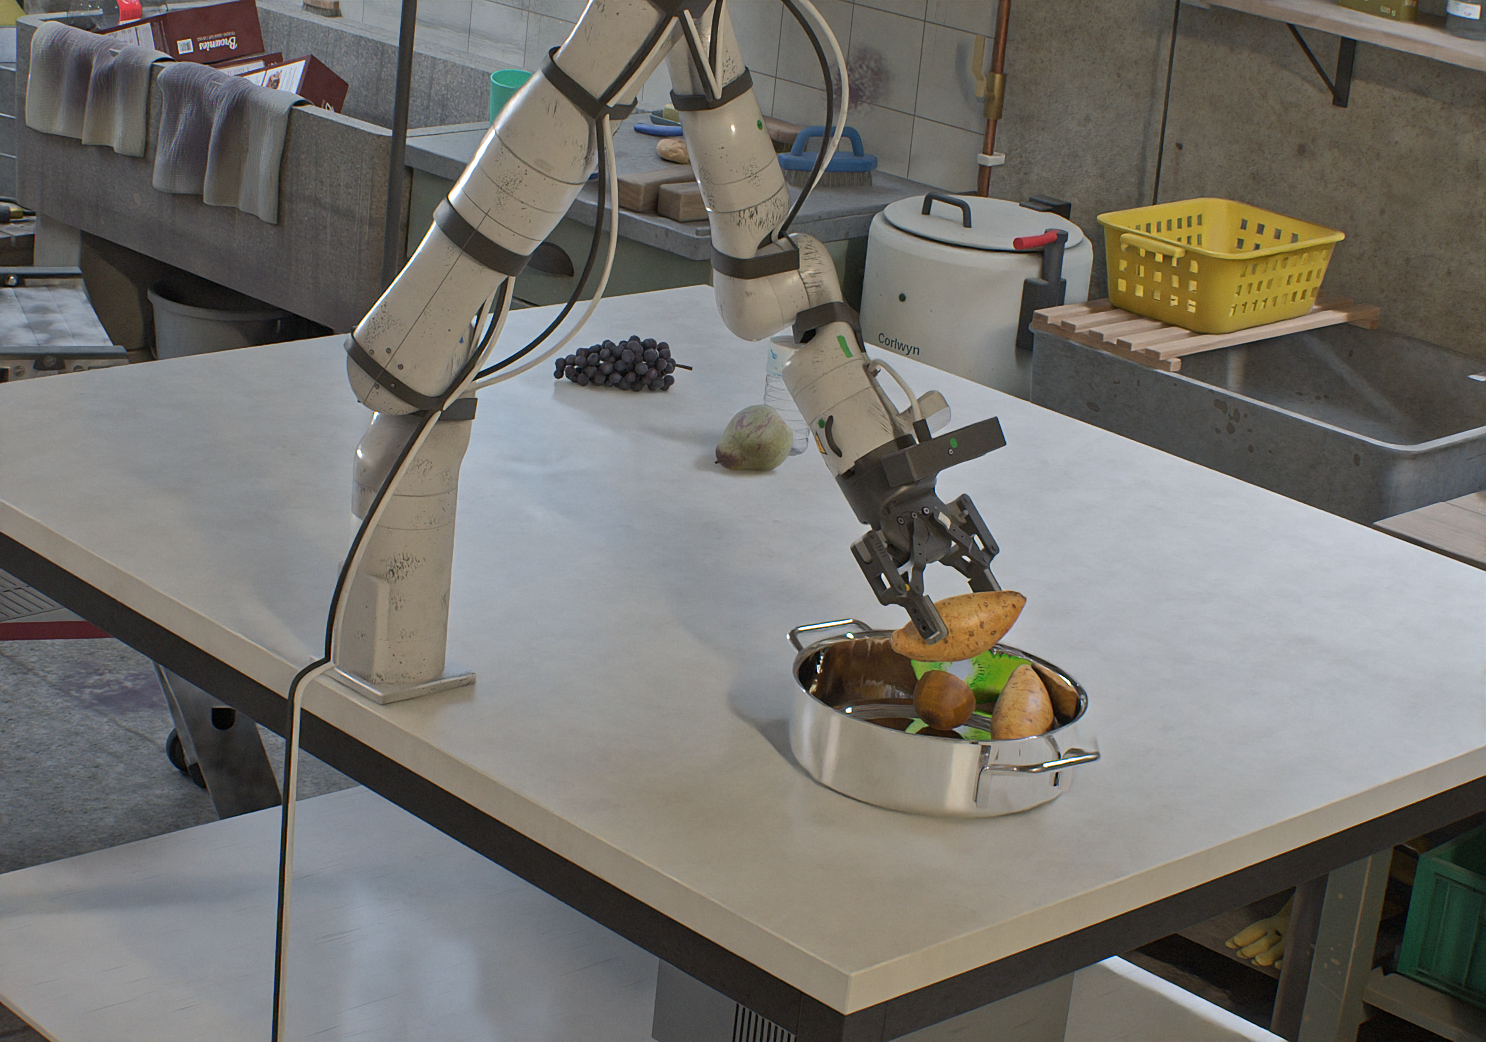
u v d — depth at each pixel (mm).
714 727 2775
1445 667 3104
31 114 5542
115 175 5424
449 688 2794
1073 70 4710
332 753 2804
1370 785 2789
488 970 3619
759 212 2629
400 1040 3435
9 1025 3844
